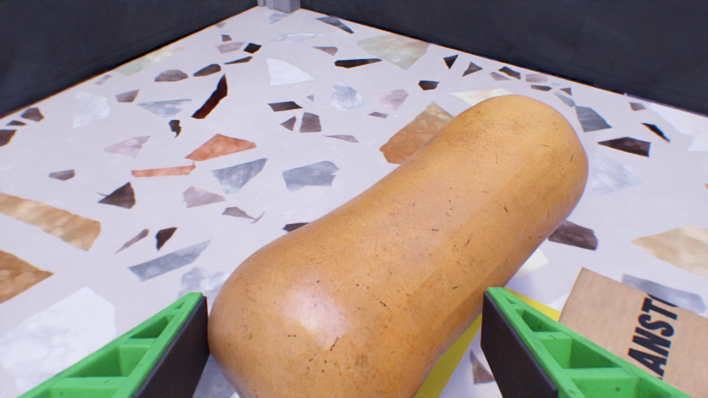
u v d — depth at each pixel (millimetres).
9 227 273
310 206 289
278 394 115
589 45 390
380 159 323
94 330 225
